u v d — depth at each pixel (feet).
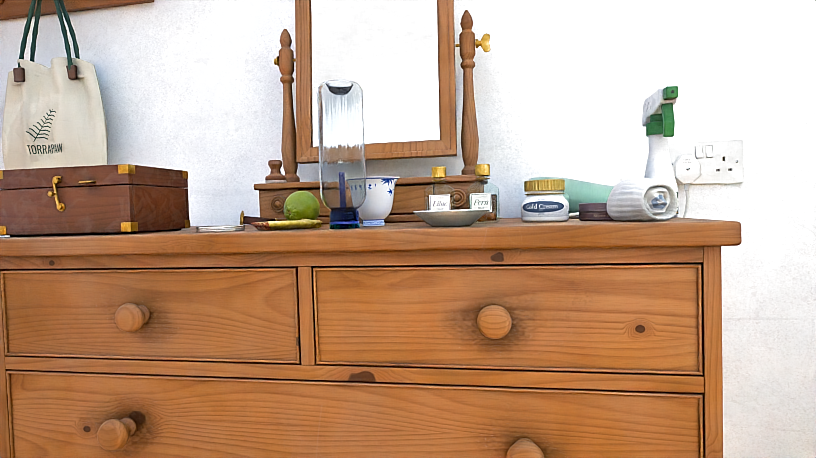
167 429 2.491
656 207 2.166
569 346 2.123
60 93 4.103
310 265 2.314
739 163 3.428
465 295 2.195
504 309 2.075
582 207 2.531
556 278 2.122
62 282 2.570
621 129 3.586
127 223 2.565
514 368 2.157
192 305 2.440
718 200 3.489
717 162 3.452
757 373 3.486
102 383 2.550
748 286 3.475
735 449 3.531
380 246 2.199
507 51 3.709
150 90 4.256
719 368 2.014
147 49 4.247
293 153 3.708
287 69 3.688
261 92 4.074
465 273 2.191
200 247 2.358
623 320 2.080
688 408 2.047
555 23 3.640
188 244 2.369
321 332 2.324
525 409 2.167
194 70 4.175
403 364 2.248
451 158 3.815
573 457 2.138
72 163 4.106
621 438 2.099
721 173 3.450
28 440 2.646
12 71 4.261
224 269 2.389
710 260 2.004
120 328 2.385
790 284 3.428
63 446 2.607
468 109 3.458
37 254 2.526
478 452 2.212
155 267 2.462
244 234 2.316
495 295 2.171
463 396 2.214
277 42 4.033
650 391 2.084
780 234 3.427
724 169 3.446
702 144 3.465
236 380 2.400
